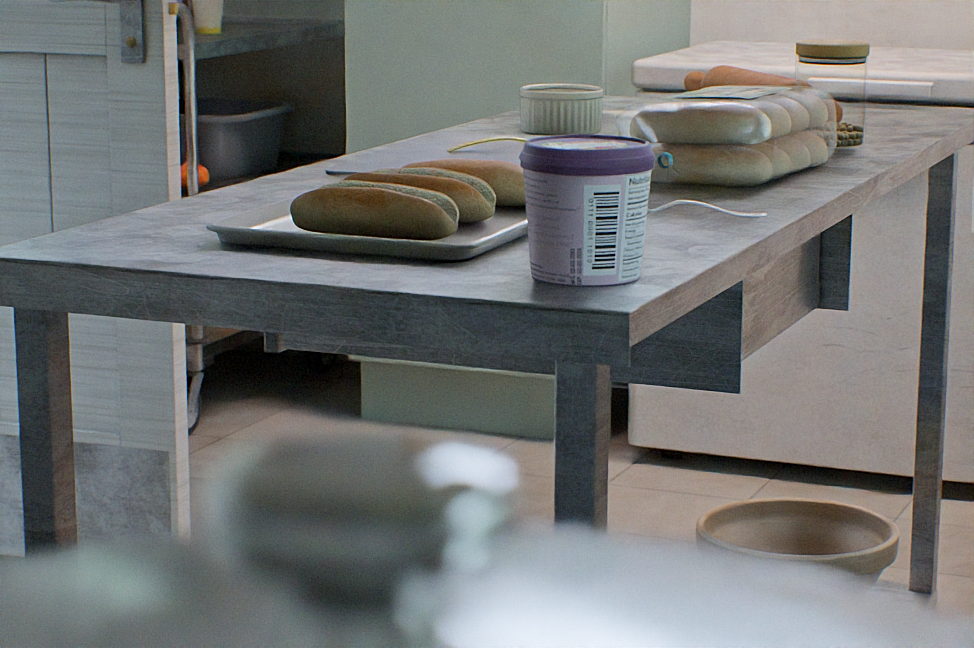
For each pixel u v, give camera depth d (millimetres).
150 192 3669
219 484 274
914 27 4809
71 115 3703
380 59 4680
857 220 4291
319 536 261
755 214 2155
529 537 350
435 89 4645
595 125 2795
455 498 267
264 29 5137
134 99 3643
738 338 2216
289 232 1941
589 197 1772
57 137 3721
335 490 266
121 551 345
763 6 4930
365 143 4735
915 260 4263
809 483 4451
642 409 4549
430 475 272
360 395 5160
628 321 1698
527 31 4538
